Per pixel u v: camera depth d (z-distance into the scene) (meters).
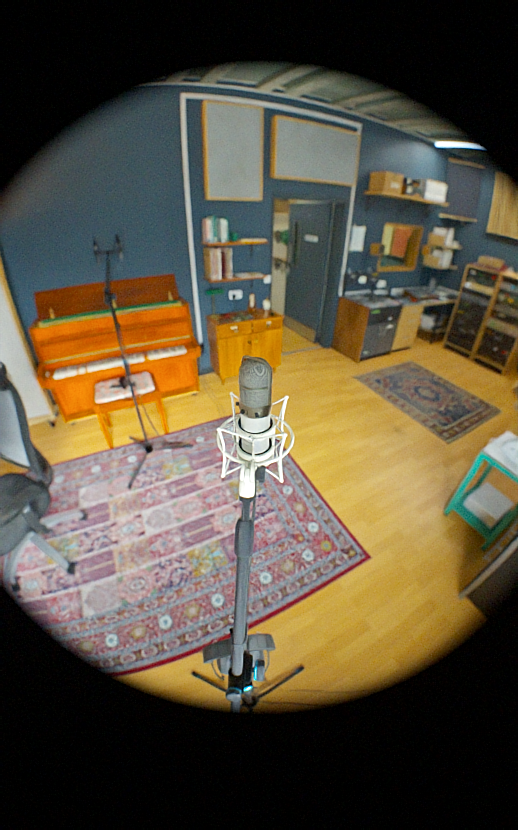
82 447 2.557
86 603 1.449
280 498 2.147
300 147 2.775
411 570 1.666
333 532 1.910
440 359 4.276
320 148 2.864
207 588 1.587
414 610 1.458
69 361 2.429
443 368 4.021
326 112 2.754
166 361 2.679
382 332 3.998
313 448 2.616
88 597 1.480
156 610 1.463
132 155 2.273
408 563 1.707
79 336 2.413
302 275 4.511
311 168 2.942
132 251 2.689
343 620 1.441
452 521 1.951
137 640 1.316
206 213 2.817
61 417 2.924
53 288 2.518
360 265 4.024
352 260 3.919
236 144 2.517
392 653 1.269
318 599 1.544
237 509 2.061
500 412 3.100
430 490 2.202
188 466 2.402
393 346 4.302
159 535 1.865
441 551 1.760
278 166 2.790
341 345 4.306
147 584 1.584
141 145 2.260
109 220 2.463
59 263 2.442
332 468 2.414
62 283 2.535
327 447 2.629
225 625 1.417
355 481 2.295
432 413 3.080
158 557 1.734
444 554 1.740
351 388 3.513
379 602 1.515
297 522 1.977
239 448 0.497
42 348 2.324
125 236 2.594
